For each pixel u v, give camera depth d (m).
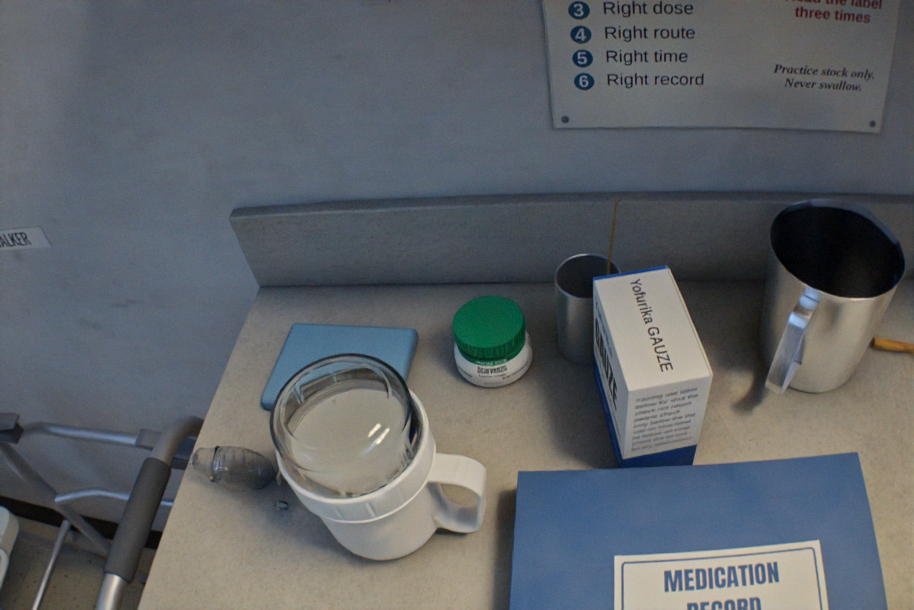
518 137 0.607
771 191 0.604
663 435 0.492
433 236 0.676
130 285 0.827
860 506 0.434
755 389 0.569
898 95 0.503
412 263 0.706
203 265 0.781
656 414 0.471
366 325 0.697
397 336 0.655
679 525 0.458
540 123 0.593
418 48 0.556
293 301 0.738
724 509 0.459
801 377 0.544
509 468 0.558
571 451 0.560
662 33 0.507
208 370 0.934
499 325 0.598
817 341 0.504
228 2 0.539
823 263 0.576
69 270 0.824
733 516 0.454
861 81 0.497
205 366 0.928
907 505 0.457
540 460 0.559
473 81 0.572
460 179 0.649
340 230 0.686
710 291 0.658
